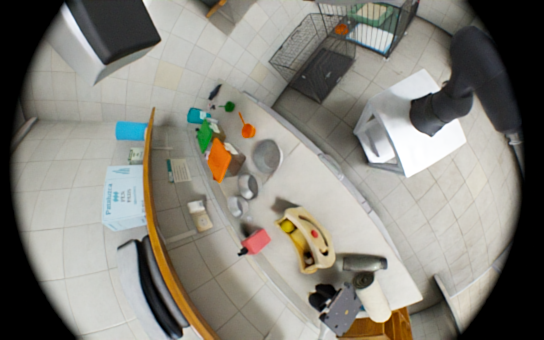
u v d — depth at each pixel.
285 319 0.269
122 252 0.103
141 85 0.428
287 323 0.251
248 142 0.562
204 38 0.477
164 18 0.219
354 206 0.293
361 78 0.797
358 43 0.693
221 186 0.736
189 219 0.469
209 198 0.643
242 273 0.408
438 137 0.159
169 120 0.784
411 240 0.496
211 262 0.377
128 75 0.315
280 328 0.223
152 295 0.088
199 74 0.681
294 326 0.241
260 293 0.357
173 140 0.757
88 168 0.176
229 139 0.658
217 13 0.367
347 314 0.141
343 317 0.134
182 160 0.696
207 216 0.523
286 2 0.441
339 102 0.992
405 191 0.616
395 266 0.167
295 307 0.332
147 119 0.622
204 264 0.352
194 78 0.680
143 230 0.278
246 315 0.243
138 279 0.088
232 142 0.640
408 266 0.432
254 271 0.445
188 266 0.305
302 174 0.405
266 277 0.444
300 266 0.247
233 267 0.413
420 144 0.221
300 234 0.314
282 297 0.374
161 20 0.218
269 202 0.499
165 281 0.126
